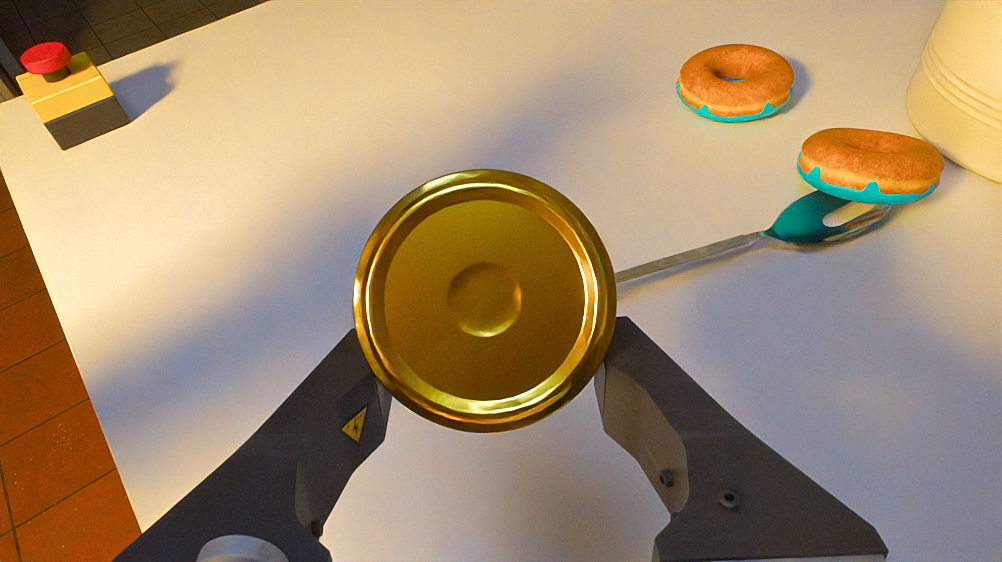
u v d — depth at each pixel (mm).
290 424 151
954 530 328
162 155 609
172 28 2397
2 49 1913
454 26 728
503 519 351
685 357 410
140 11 2520
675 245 475
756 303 434
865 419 372
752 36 659
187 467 389
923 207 479
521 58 669
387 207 531
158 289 491
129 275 504
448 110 618
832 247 461
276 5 804
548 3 745
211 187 570
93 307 485
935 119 504
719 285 447
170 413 416
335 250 503
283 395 417
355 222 523
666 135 563
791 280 444
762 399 386
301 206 542
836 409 377
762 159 531
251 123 632
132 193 574
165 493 379
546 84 633
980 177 495
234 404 416
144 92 690
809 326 418
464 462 375
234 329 458
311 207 540
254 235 523
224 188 567
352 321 454
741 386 393
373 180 557
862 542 118
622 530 342
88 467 1202
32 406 1306
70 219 557
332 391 161
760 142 546
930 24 645
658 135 564
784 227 469
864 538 119
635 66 641
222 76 698
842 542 118
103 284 500
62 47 602
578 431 382
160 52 748
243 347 447
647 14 708
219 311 471
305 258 500
